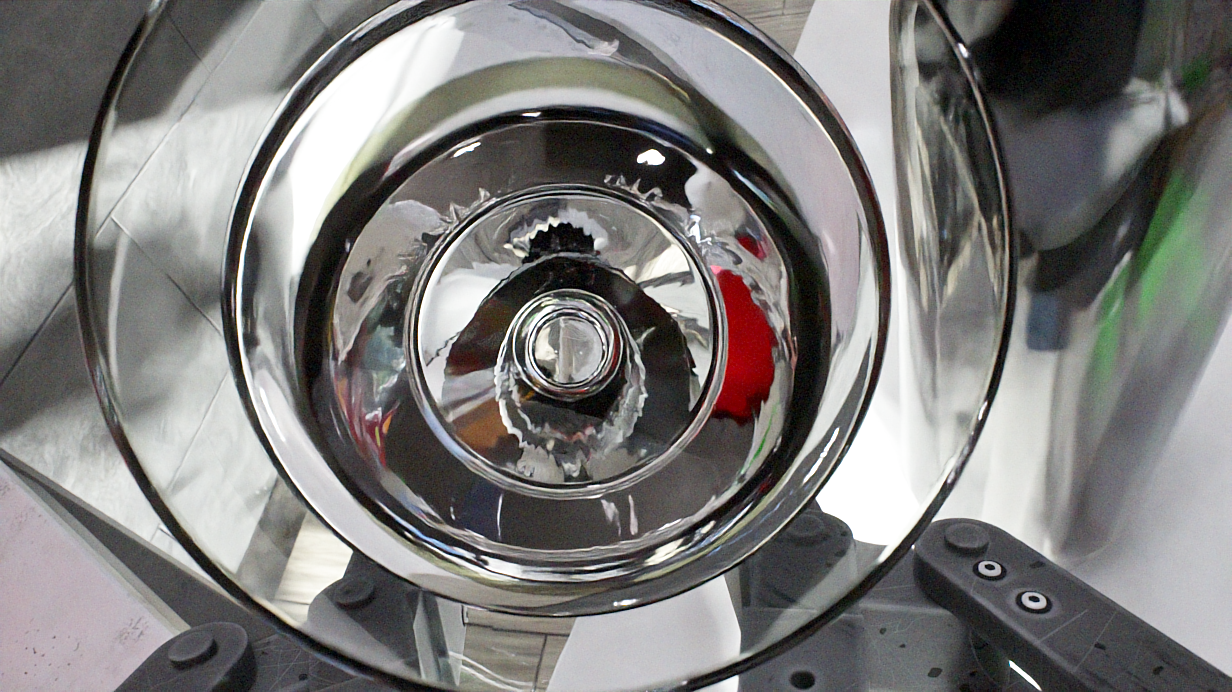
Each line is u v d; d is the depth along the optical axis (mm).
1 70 1013
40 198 1057
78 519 473
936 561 102
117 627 320
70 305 1093
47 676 315
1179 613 246
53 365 1069
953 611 99
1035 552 101
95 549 384
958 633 102
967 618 97
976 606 95
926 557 103
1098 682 82
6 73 1019
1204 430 276
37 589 341
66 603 333
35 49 1054
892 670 107
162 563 525
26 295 1038
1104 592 255
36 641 326
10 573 350
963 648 103
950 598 99
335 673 96
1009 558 101
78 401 1101
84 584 337
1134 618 89
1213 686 80
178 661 99
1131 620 89
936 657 104
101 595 331
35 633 328
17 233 1028
